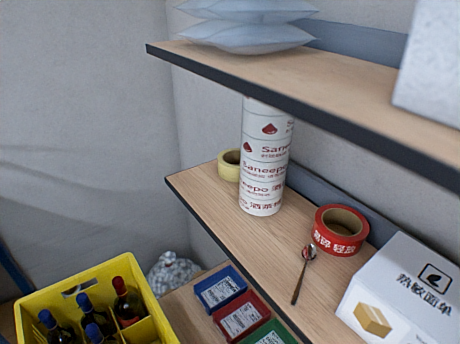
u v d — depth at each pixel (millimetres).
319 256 529
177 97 1277
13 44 848
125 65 1112
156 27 1110
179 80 1202
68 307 708
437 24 202
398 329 332
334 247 519
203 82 1036
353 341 392
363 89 305
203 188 707
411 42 224
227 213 629
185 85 1169
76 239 1359
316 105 258
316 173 707
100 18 974
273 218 617
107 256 1528
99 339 601
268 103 308
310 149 698
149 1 1043
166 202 1596
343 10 504
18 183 1070
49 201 1187
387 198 559
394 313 331
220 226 595
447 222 465
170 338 565
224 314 940
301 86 308
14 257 1198
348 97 280
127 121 1233
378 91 301
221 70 366
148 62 1162
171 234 1748
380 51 431
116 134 1231
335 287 472
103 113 1153
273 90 296
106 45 1033
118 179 1344
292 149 753
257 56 442
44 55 923
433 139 204
